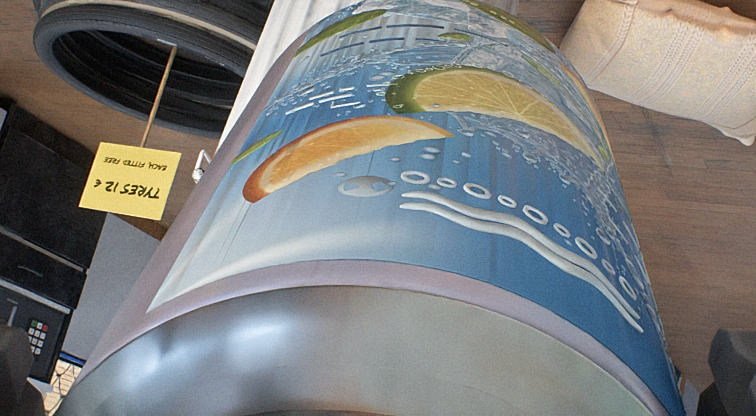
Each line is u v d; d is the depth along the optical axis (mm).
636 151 2843
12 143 3777
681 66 2040
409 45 154
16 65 3446
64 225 4024
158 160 2345
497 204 108
